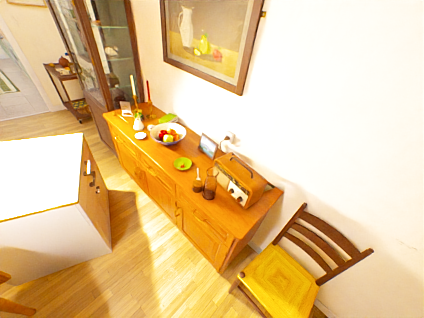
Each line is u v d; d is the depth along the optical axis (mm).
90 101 2044
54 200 1097
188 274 1579
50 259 1368
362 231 977
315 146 949
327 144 904
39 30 2605
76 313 1337
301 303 1131
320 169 985
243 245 1450
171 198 1407
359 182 880
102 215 1612
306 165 1031
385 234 907
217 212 1042
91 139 2745
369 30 651
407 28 600
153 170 1433
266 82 980
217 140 1467
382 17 622
